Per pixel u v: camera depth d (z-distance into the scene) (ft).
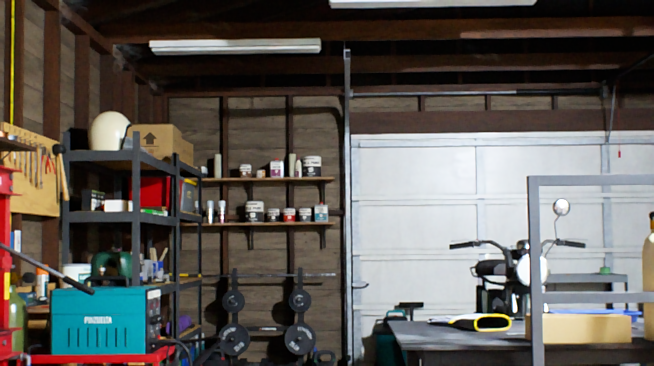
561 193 26.958
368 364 26.733
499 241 26.999
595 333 7.111
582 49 27.702
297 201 27.561
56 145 16.796
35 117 16.965
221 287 27.429
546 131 27.260
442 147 27.229
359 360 26.746
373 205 27.050
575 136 27.071
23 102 16.338
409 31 21.344
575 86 27.335
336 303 27.327
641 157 27.087
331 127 27.694
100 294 12.558
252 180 26.713
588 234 26.960
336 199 27.541
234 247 27.504
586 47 27.703
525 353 7.131
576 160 27.120
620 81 27.611
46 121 17.382
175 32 21.456
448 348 7.032
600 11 27.770
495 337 7.651
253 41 21.167
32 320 14.319
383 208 27.136
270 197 27.586
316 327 27.290
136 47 23.784
